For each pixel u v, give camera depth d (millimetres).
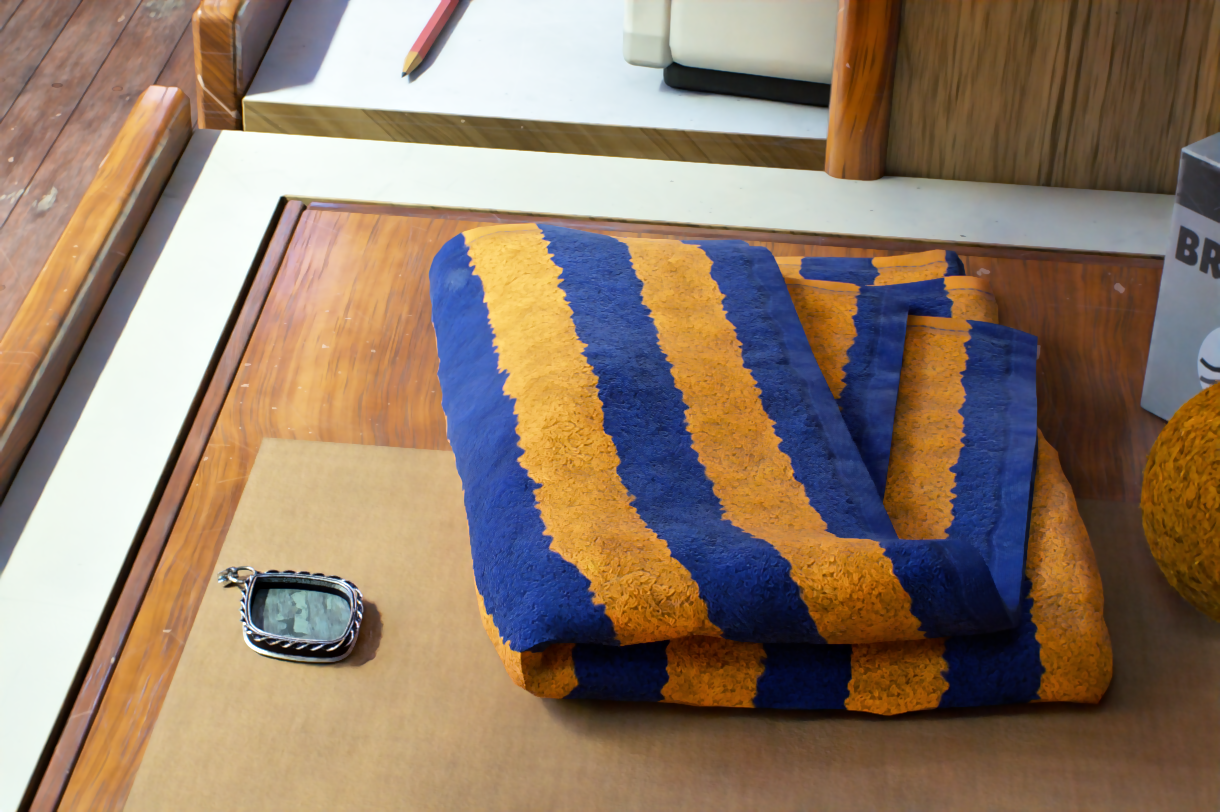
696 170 922
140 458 751
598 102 968
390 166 917
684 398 717
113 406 774
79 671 666
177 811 613
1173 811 625
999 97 907
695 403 715
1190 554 662
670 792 625
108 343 806
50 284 800
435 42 1010
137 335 810
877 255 872
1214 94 899
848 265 849
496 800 620
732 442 701
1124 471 762
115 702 654
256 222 877
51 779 628
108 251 829
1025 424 733
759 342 755
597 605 631
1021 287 856
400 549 708
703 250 806
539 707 651
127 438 760
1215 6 882
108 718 649
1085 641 653
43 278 803
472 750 636
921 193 913
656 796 623
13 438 738
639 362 728
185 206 886
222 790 620
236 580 687
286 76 979
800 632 635
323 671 660
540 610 632
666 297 778
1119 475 760
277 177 907
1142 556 717
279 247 862
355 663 664
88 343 805
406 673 661
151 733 644
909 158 922
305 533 713
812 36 942
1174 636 686
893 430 731
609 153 958
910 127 916
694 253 803
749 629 632
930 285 817
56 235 2576
